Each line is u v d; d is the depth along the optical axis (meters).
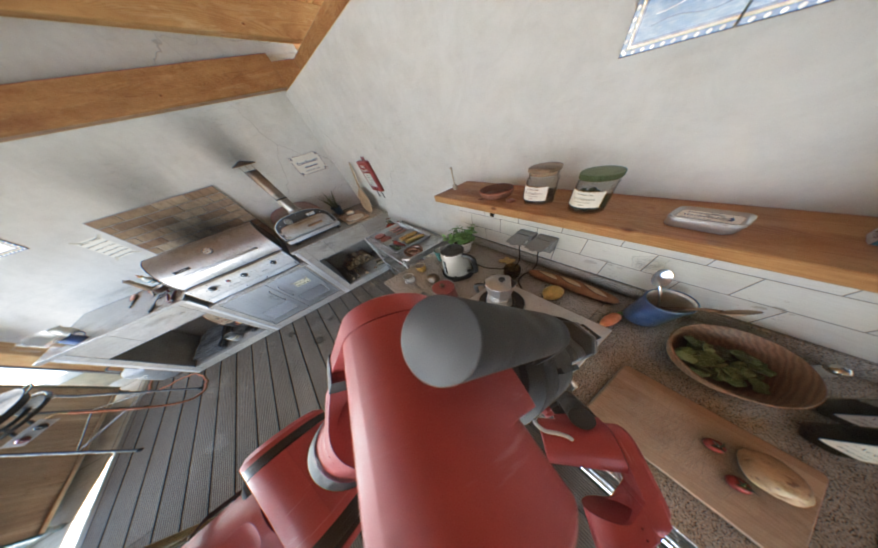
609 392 0.538
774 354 0.493
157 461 1.400
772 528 0.349
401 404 0.064
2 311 1.415
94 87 1.046
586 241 0.715
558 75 0.452
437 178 1.046
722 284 0.532
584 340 0.190
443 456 0.053
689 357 0.544
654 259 0.603
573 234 0.730
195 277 1.525
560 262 0.883
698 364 0.535
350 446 0.114
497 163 0.732
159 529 1.123
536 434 1.101
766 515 0.359
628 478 0.257
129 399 1.864
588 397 0.554
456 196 0.780
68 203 1.309
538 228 0.822
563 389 0.132
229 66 1.240
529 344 0.066
